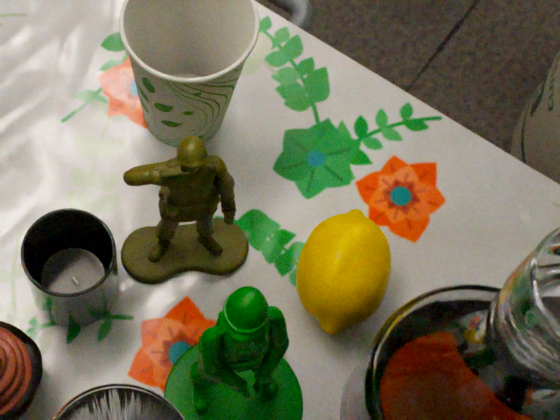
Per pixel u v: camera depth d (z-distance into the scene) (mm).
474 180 682
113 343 655
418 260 664
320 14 1723
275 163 694
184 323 657
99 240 648
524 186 678
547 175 1421
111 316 661
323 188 686
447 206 676
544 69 1662
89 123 714
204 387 627
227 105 670
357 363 641
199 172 560
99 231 632
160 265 665
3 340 605
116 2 749
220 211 684
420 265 662
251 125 706
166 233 636
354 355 643
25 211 692
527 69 1663
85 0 751
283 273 665
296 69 720
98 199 692
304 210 681
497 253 662
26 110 720
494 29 1694
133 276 666
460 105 1646
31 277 608
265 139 701
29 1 753
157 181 546
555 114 1378
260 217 681
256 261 669
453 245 666
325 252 616
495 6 1710
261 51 727
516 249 663
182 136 683
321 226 630
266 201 685
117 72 727
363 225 620
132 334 656
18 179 701
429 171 686
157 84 616
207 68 703
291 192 686
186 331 655
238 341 531
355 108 706
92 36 739
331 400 633
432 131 697
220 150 700
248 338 508
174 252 668
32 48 738
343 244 613
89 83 725
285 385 635
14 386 600
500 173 683
